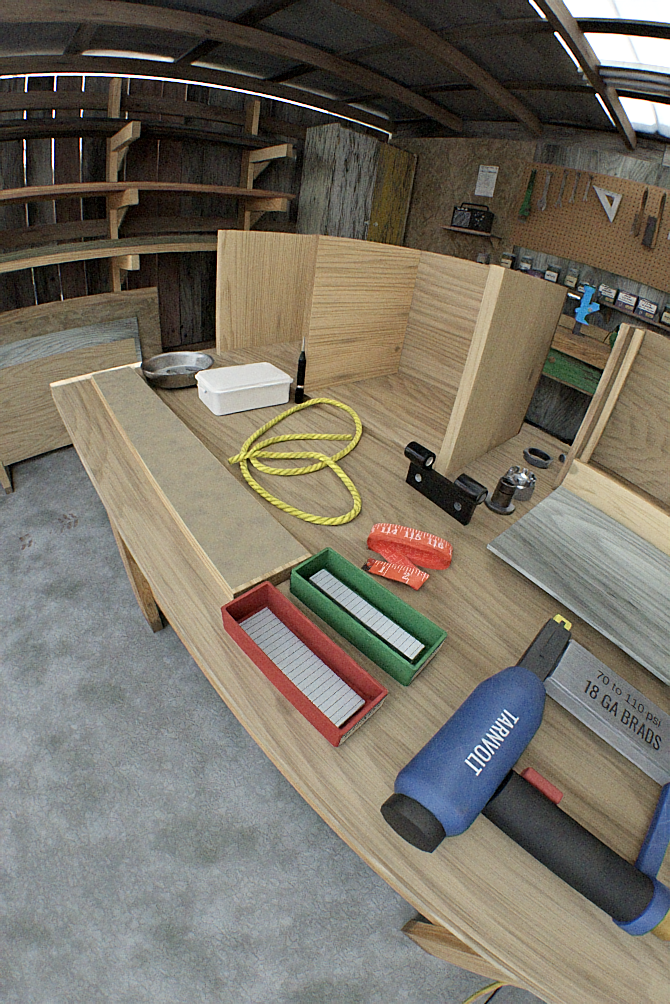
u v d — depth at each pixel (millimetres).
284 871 670
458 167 2076
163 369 761
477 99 1521
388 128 2192
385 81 1429
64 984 343
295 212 2255
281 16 865
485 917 159
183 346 2269
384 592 343
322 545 422
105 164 1365
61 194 1115
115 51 971
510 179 1890
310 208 2139
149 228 1705
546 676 275
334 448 592
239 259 781
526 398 667
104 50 937
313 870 679
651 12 399
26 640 1010
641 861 161
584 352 1501
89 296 1627
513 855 192
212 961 477
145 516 420
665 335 1662
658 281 1557
